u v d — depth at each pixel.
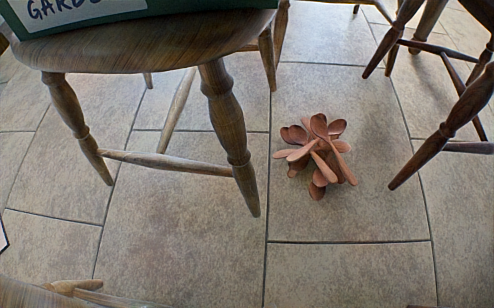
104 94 0.816
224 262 0.539
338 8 0.987
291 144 0.661
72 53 0.221
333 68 0.801
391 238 0.533
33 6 0.211
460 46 0.856
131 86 0.822
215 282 0.519
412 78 0.768
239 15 0.220
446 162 0.612
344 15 0.958
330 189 0.604
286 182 0.621
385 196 0.583
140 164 0.484
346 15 0.958
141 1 0.221
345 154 0.647
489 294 0.431
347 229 0.554
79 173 0.671
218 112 0.309
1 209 0.627
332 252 0.532
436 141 0.425
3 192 0.656
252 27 0.228
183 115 0.742
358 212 0.571
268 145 0.676
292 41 0.879
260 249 0.548
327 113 0.713
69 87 0.369
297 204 0.592
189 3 0.224
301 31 0.907
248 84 0.784
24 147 0.737
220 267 0.534
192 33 0.211
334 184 0.609
